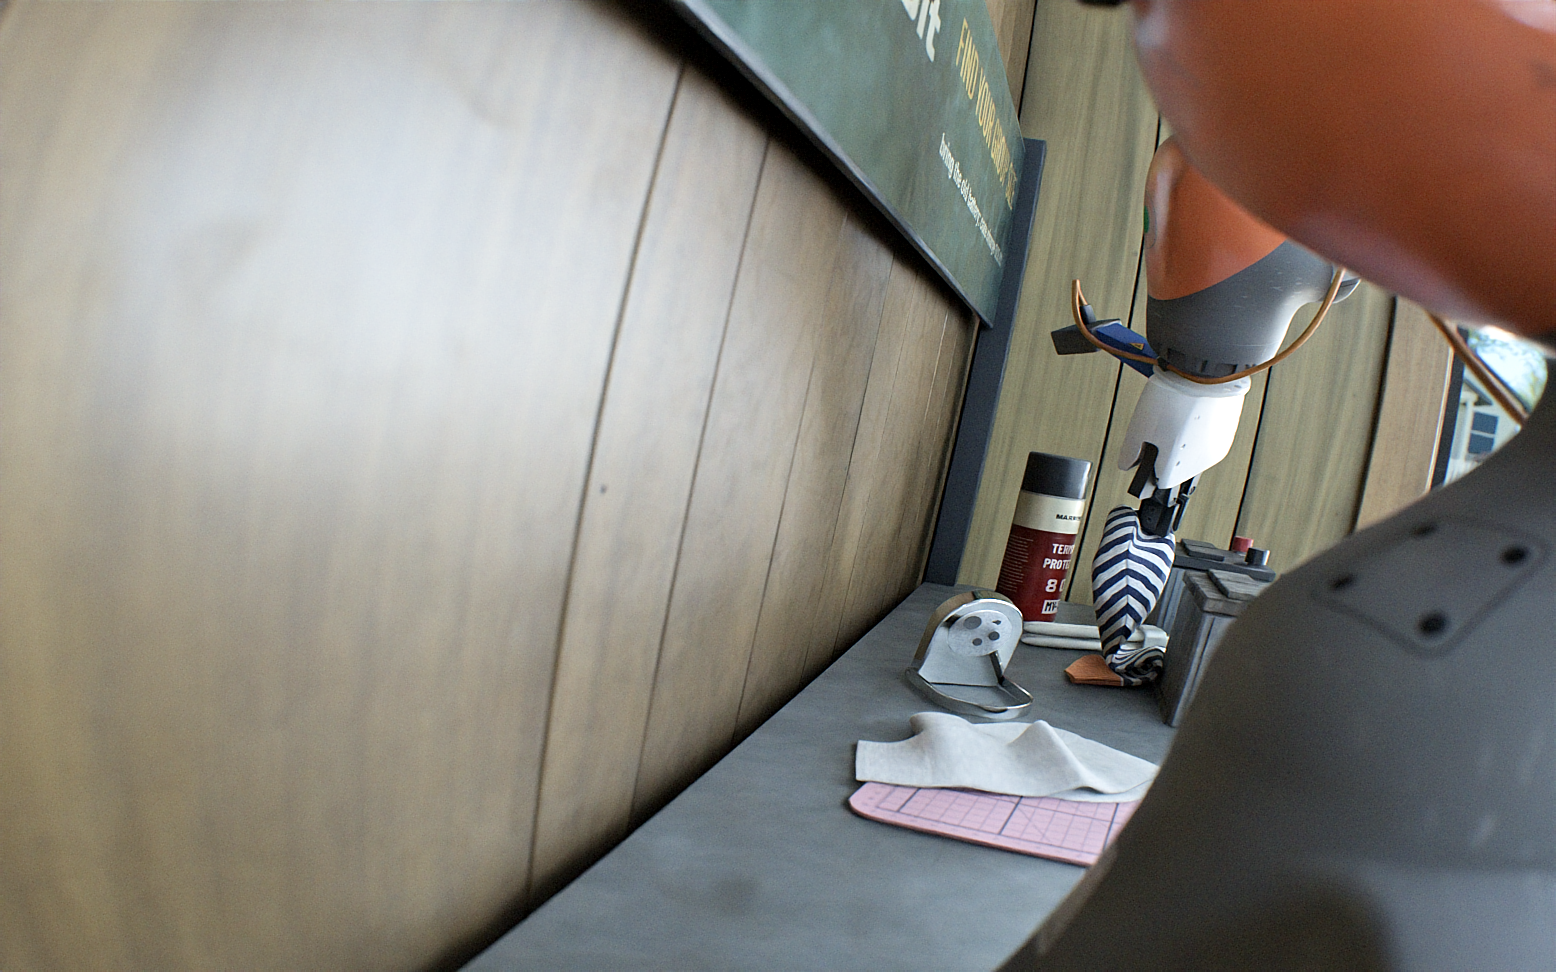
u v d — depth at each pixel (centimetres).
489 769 32.3
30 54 10.6
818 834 46.1
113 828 16.2
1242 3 16.2
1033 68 124.2
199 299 16.7
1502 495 19.7
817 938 35.7
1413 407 114.6
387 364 23.0
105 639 16.0
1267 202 20.1
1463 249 17.1
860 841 45.8
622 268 33.3
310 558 21.8
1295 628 20.0
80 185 13.0
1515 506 18.7
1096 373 126.0
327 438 21.5
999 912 39.4
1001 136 93.1
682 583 46.5
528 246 27.5
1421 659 16.8
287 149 17.5
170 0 12.9
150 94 13.6
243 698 20.2
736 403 47.7
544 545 33.0
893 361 80.9
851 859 43.6
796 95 36.5
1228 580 77.1
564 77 26.3
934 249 71.2
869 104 46.4
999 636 75.0
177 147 14.8
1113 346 79.6
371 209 20.7
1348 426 118.4
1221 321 67.0
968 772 54.3
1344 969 13.5
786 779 52.9
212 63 14.7
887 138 51.2
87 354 14.4
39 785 14.3
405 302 23.0
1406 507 23.5
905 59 50.9
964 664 76.2
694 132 35.5
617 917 35.2
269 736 21.2
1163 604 96.7
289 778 22.1
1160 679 82.7
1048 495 102.4
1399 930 13.1
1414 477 115.2
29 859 13.8
